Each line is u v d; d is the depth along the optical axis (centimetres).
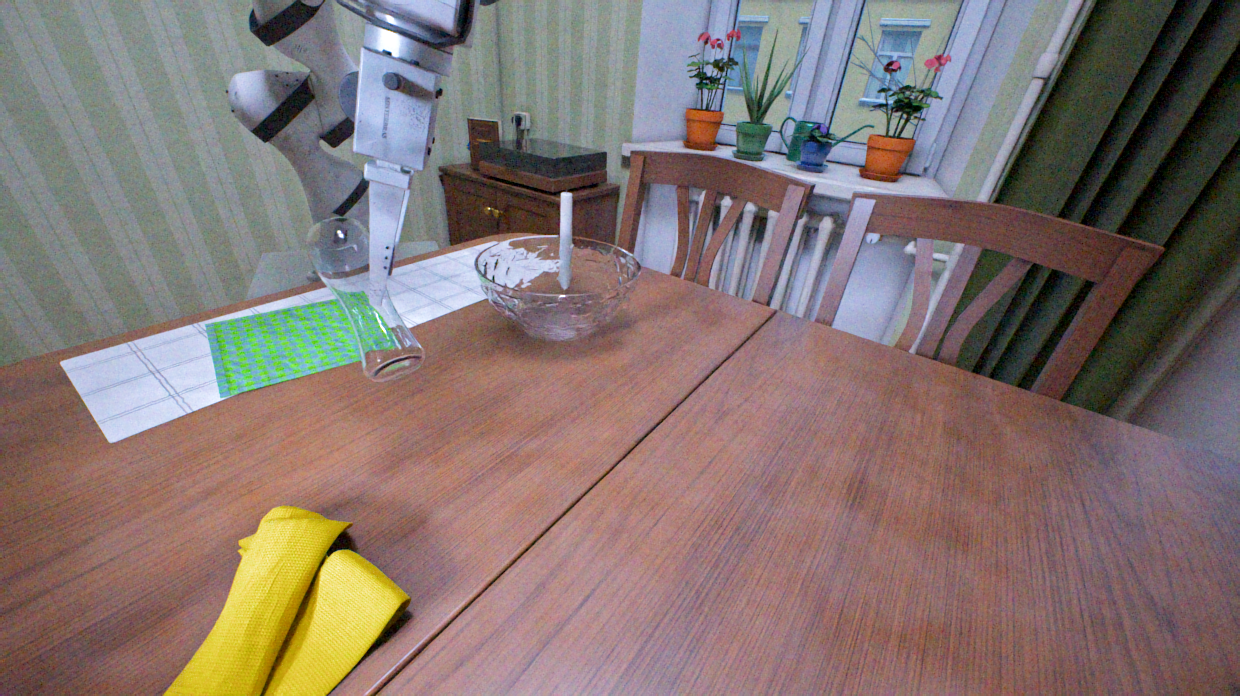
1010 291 117.6
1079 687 33.0
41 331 126.4
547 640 33.0
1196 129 97.0
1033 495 48.8
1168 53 91.1
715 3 185.9
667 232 209.8
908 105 144.8
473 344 65.9
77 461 43.2
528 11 191.2
